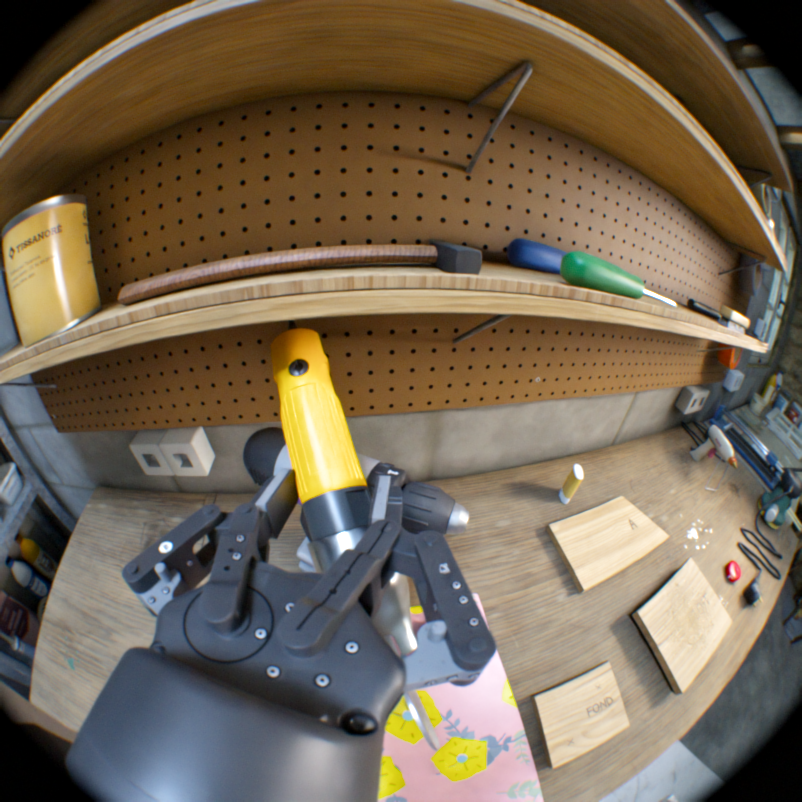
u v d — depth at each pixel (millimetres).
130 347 266
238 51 70
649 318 177
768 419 651
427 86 161
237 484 481
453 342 345
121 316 115
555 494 493
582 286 201
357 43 91
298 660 54
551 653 252
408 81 153
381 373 355
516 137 213
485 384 390
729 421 690
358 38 85
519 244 246
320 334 315
